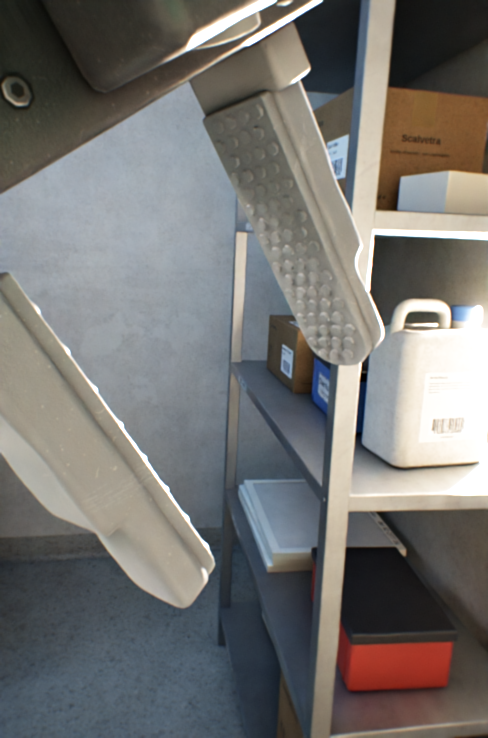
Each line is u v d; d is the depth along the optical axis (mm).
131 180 2253
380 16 761
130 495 105
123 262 2311
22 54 77
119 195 2257
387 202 1086
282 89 128
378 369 1045
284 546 1473
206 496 2577
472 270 1326
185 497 2561
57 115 81
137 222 2289
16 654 1942
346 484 893
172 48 71
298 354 1457
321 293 155
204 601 2261
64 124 82
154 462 2504
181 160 2269
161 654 1971
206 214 2326
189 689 1827
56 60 81
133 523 107
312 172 139
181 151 2262
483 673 1148
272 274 2420
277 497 1746
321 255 146
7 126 76
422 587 1208
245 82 131
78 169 2215
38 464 99
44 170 2196
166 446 2498
